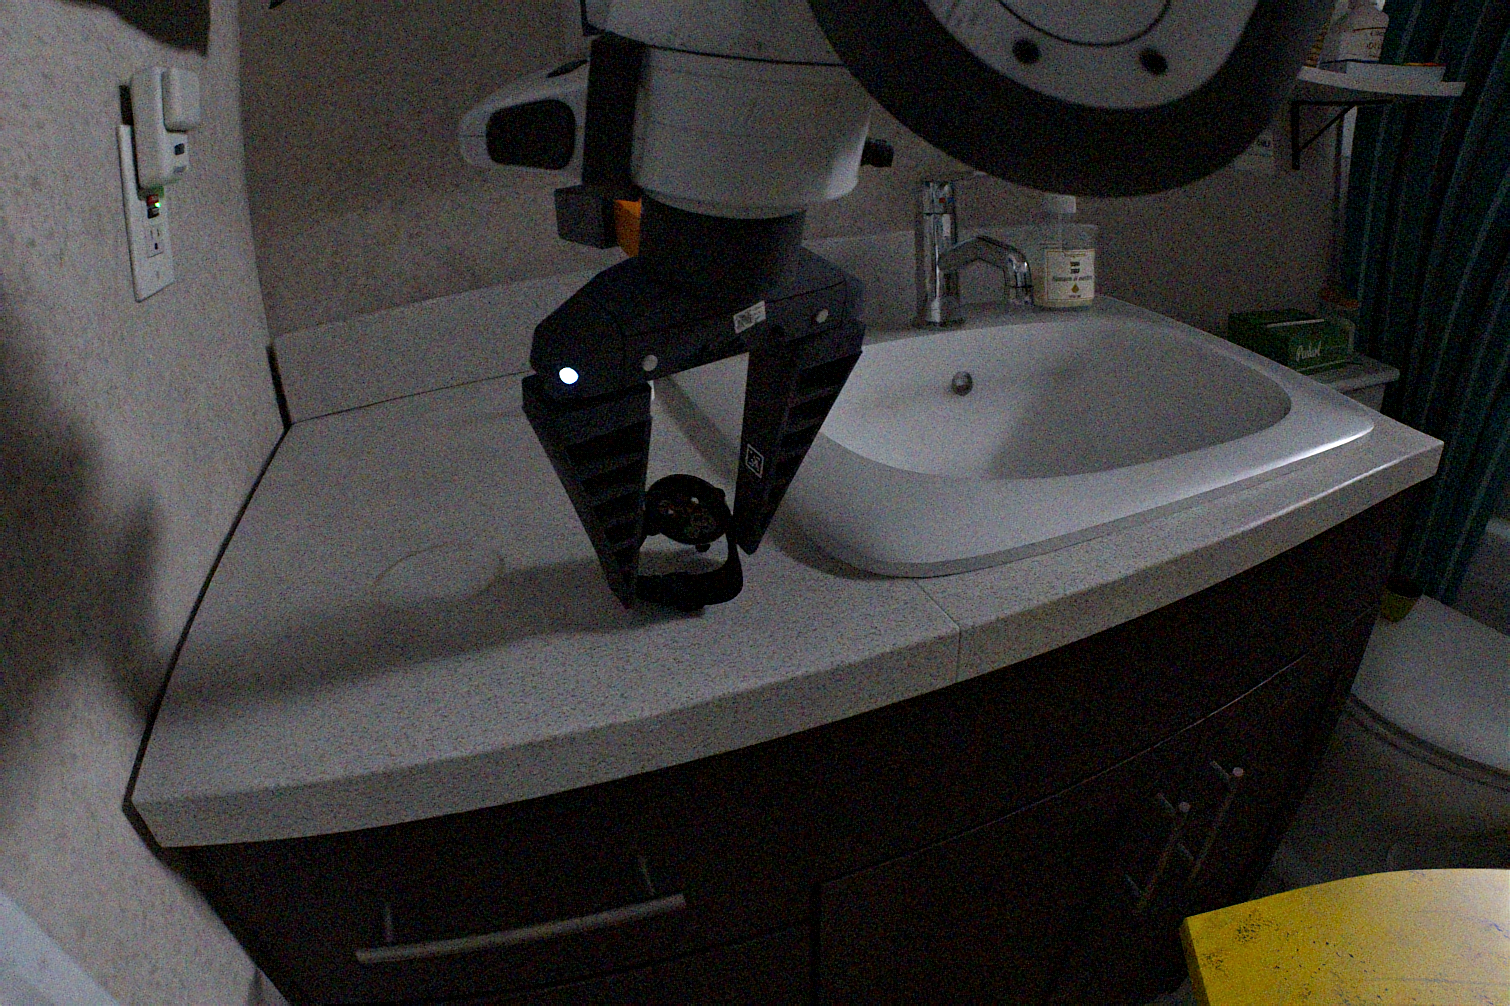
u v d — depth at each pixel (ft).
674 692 1.065
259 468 2.047
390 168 2.224
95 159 1.005
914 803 1.337
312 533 1.610
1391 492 1.475
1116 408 2.440
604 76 0.688
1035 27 0.327
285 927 1.091
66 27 0.913
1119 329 2.390
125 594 1.087
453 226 2.360
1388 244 3.208
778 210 0.813
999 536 1.266
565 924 1.082
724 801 1.207
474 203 2.350
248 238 2.112
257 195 2.111
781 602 1.235
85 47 0.960
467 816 1.088
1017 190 2.829
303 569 1.466
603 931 1.266
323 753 0.983
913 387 2.375
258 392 2.129
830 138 0.735
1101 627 1.229
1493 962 0.855
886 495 1.434
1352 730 2.573
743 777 1.197
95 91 0.991
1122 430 2.429
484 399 2.314
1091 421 2.475
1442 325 2.880
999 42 0.345
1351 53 2.566
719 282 0.867
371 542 1.545
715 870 1.270
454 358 2.441
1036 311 2.568
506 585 1.352
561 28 2.188
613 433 1.034
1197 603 1.378
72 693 0.823
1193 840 1.903
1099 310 2.564
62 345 0.919
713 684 1.073
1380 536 1.621
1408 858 3.051
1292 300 3.515
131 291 1.216
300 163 2.119
